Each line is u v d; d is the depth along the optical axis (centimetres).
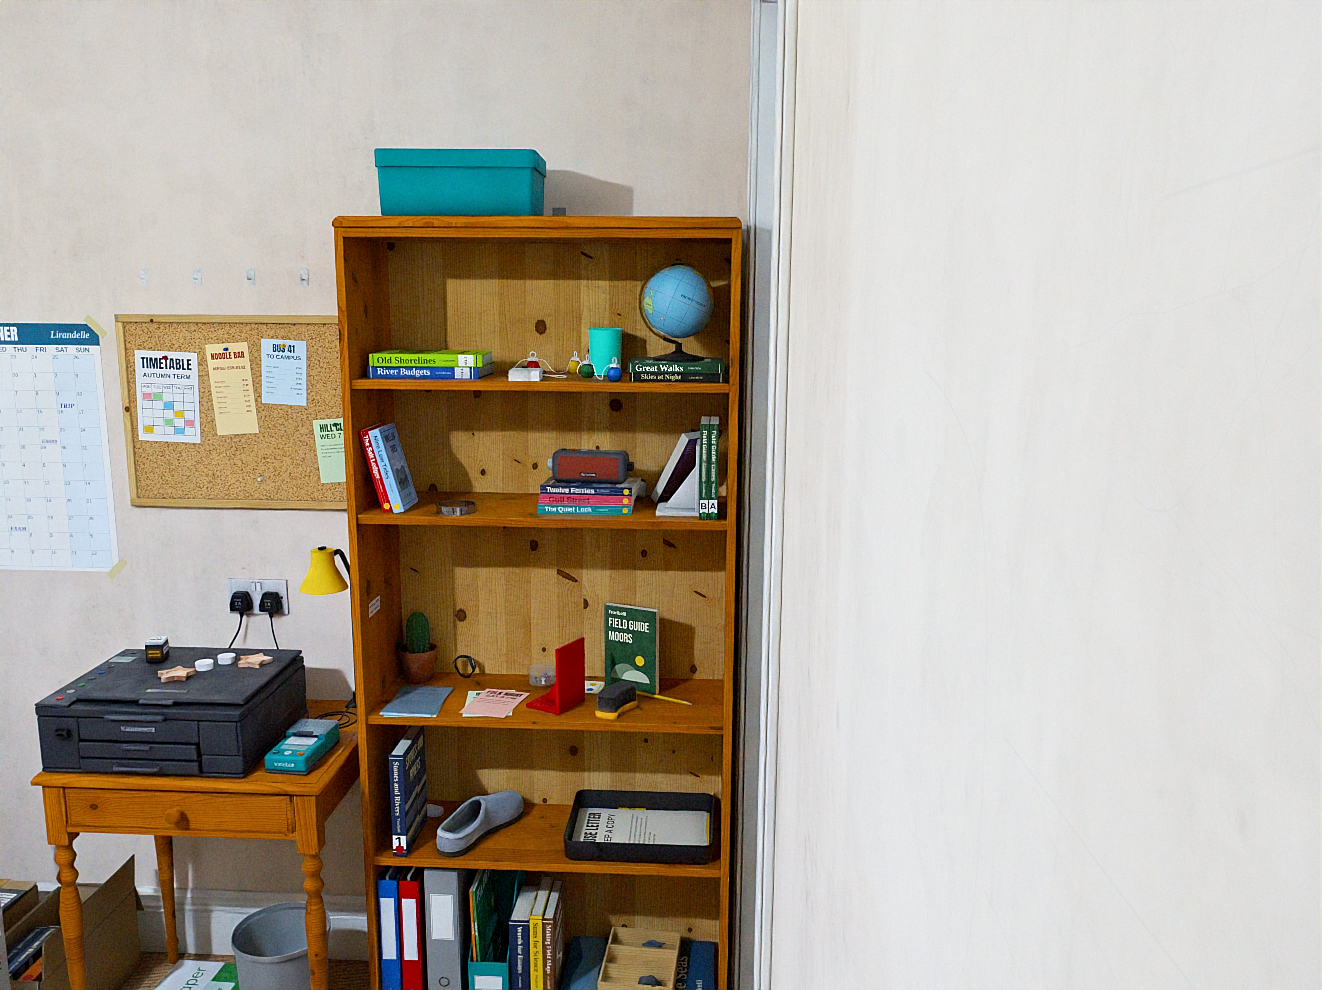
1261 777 12.8
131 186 244.9
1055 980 20.3
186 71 239.6
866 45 50.0
